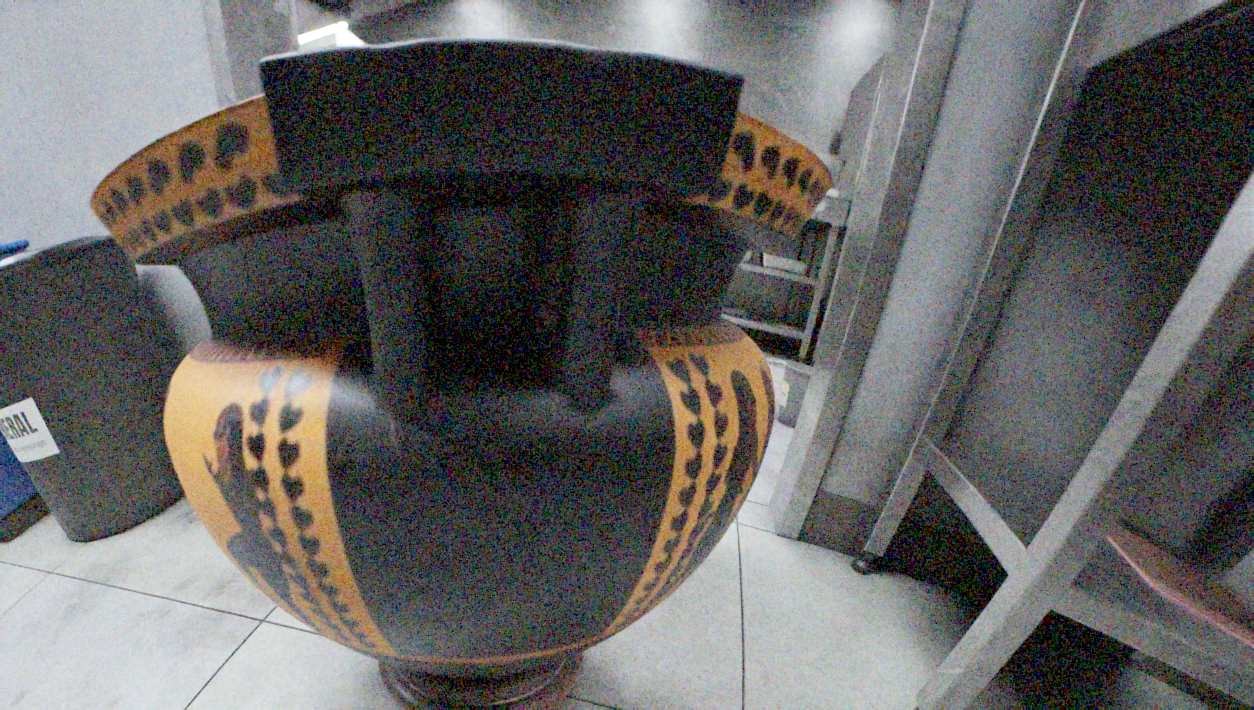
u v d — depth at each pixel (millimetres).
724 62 1269
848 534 693
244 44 364
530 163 82
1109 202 209
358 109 67
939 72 208
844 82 1140
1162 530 402
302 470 184
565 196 106
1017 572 308
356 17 1455
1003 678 536
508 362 166
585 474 186
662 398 179
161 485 820
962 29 169
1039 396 404
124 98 406
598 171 84
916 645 576
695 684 527
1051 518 264
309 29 2092
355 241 112
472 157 80
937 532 617
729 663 549
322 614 269
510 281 157
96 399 621
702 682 529
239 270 159
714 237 158
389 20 1404
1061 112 165
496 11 1310
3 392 525
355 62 58
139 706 516
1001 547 333
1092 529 232
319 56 55
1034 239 282
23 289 430
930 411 467
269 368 176
